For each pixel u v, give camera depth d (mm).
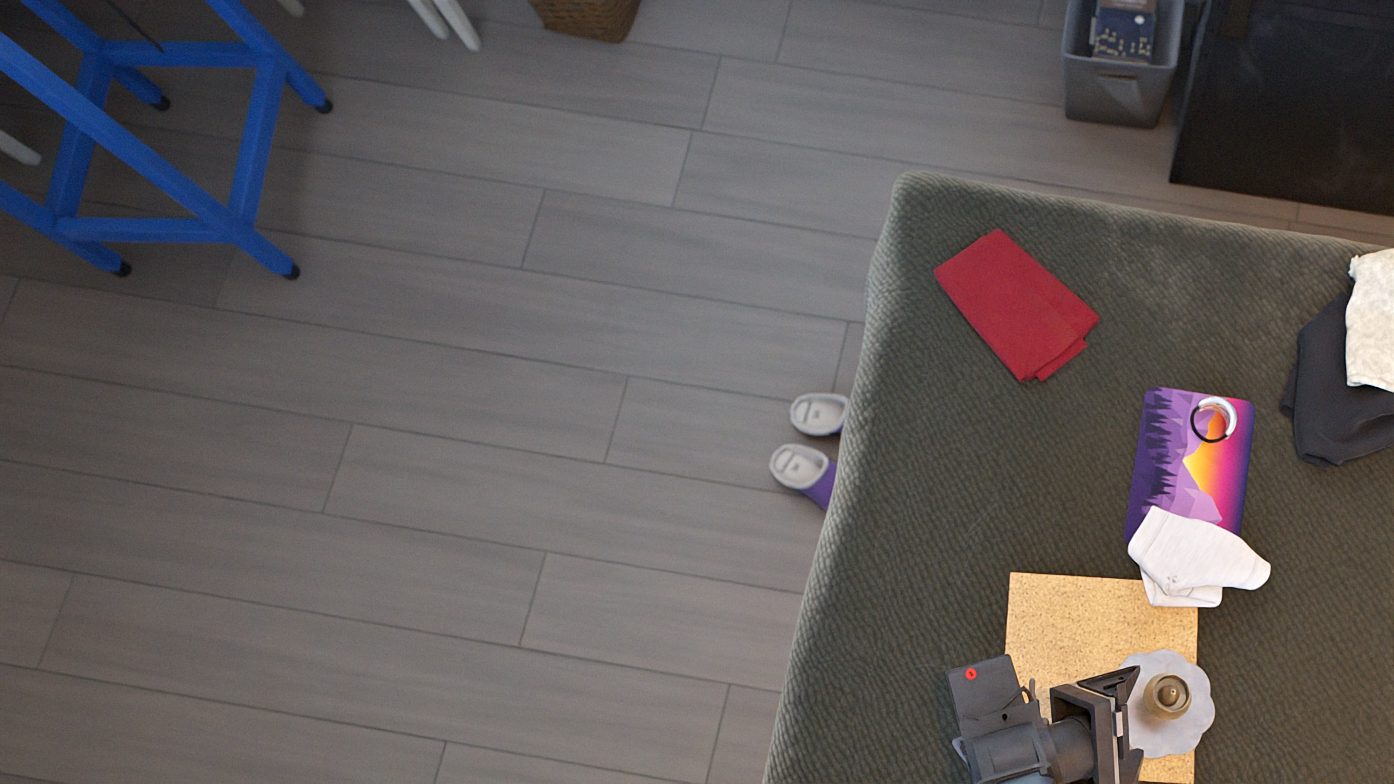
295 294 1656
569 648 1525
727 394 1620
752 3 1789
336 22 1775
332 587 1545
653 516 1573
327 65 1755
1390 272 951
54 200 1538
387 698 1507
